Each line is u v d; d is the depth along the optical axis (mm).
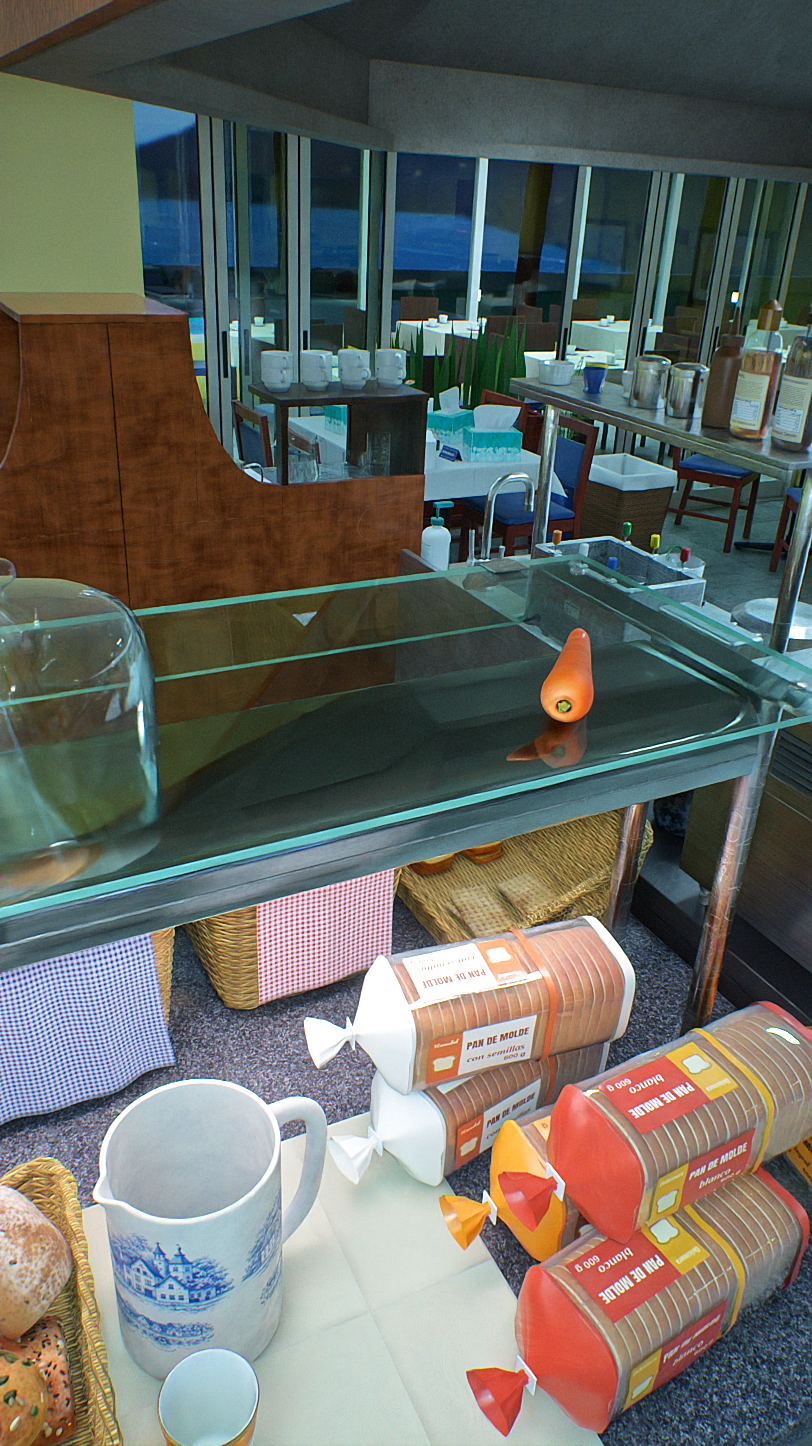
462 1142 1084
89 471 2473
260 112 1434
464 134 2379
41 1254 868
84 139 4039
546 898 1531
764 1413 914
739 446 1711
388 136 2192
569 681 880
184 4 543
